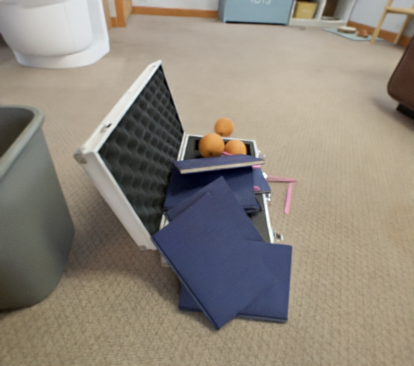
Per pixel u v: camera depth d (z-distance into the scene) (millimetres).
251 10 2821
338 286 477
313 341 402
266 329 411
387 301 460
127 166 404
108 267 479
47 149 403
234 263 413
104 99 1072
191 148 714
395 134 979
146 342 387
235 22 2990
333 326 421
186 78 1342
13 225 312
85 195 624
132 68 1419
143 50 1739
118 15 2277
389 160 831
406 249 553
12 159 293
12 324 396
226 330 407
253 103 1133
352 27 3068
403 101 1056
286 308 417
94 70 1355
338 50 2111
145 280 464
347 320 430
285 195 667
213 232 420
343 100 1227
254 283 408
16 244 326
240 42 2130
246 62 1656
